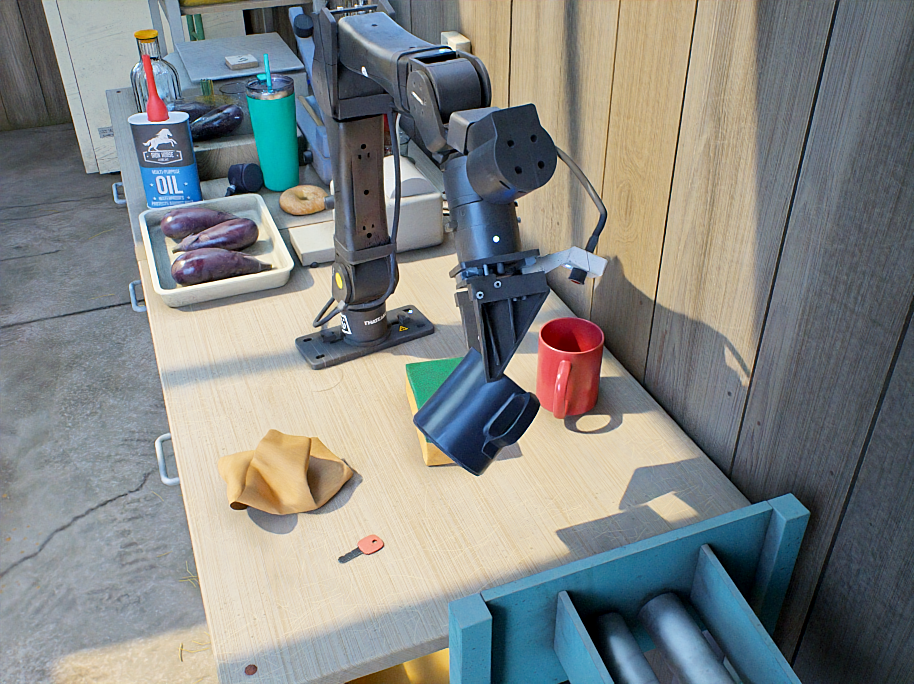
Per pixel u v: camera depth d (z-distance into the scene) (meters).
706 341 1.026
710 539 0.835
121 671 1.738
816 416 0.872
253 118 1.595
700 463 1.046
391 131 1.053
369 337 1.230
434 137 0.807
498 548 0.939
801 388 0.885
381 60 0.875
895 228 0.730
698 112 0.946
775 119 0.838
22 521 2.073
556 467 1.042
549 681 0.864
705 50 0.912
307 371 1.204
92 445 2.294
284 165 1.641
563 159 0.860
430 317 1.313
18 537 2.032
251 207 1.595
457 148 0.788
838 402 0.838
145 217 1.528
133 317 2.798
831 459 0.865
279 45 2.116
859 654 0.887
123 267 3.063
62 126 4.181
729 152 0.912
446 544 0.944
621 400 1.145
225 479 0.986
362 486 1.018
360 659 0.828
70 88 3.436
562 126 1.249
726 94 0.896
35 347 2.666
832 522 0.883
